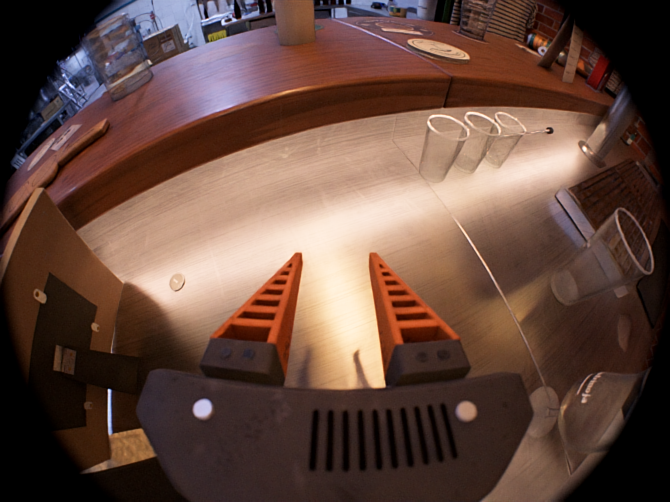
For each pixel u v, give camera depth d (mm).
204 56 280
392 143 398
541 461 157
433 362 69
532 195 346
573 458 144
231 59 250
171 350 240
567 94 265
